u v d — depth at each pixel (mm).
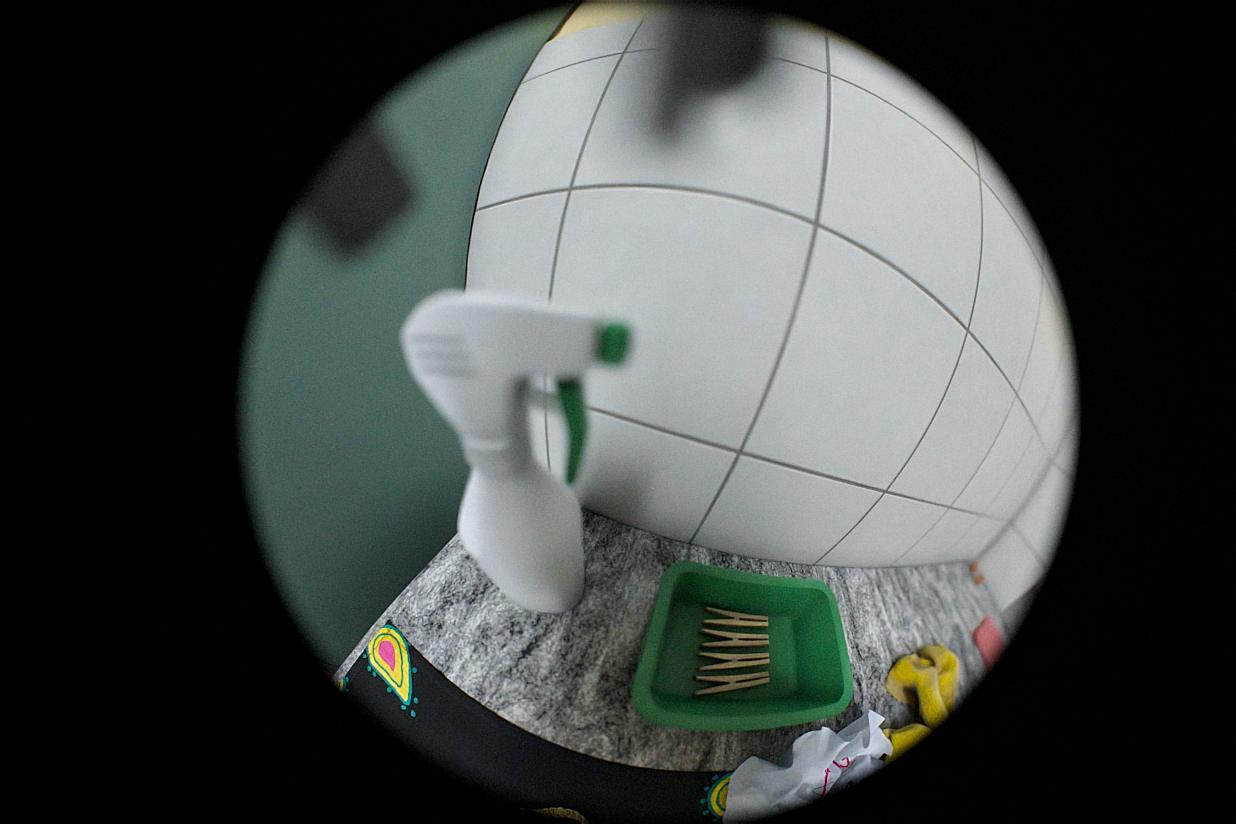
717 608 174
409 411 156
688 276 142
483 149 95
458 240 143
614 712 76
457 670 62
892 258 91
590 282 158
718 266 135
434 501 200
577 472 98
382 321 102
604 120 88
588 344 67
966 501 132
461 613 107
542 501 102
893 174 55
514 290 173
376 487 117
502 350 63
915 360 115
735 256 129
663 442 203
